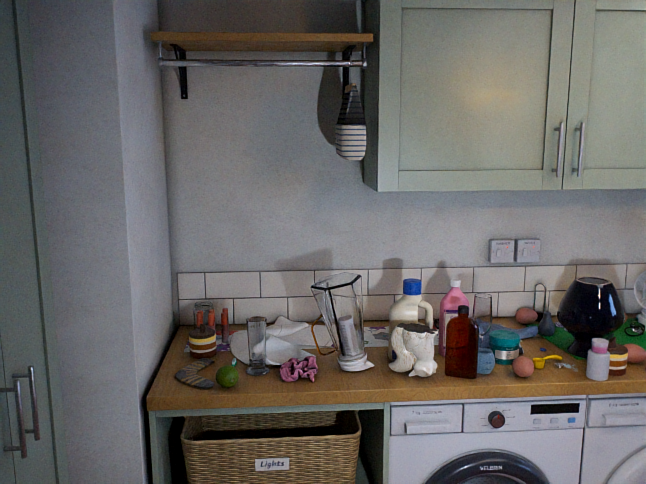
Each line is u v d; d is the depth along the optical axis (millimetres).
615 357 1843
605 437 1905
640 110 1996
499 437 1878
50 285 1559
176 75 2156
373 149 2027
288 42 1910
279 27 2152
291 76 2186
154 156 2001
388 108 1926
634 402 1884
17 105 1397
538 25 1921
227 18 2134
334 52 2182
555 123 1974
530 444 1890
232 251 2287
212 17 2129
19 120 1407
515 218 2345
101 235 1624
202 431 2185
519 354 2026
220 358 1998
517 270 2375
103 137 1578
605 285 1935
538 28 1923
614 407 1882
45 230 1532
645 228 2392
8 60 1354
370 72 2063
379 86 1911
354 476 1902
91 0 1516
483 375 1861
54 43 1528
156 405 1723
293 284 2318
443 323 1985
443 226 2330
